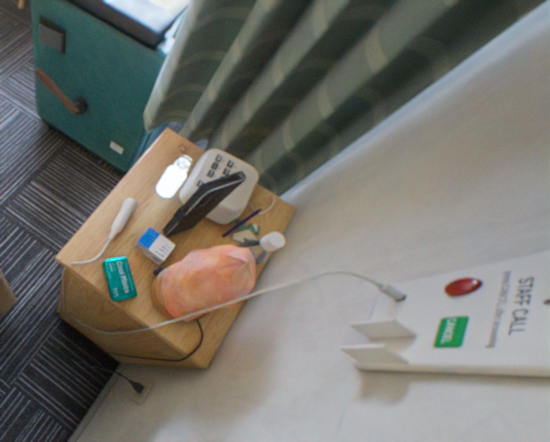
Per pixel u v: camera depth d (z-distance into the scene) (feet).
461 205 0.967
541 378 0.563
